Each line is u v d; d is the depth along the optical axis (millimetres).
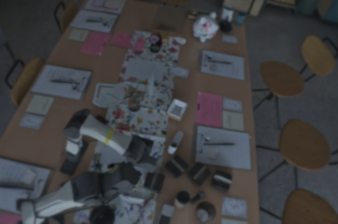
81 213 1109
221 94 1621
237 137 1435
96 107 1459
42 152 1260
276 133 2412
